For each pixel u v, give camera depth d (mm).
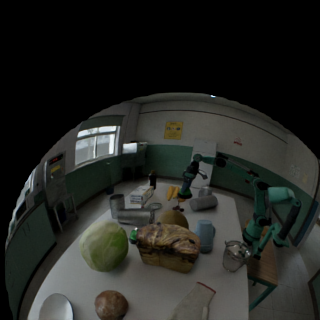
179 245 400
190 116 1960
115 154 2537
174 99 1244
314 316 1157
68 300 341
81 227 1814
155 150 3068
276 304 1290
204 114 1808
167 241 398
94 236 343
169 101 1387
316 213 1476
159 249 422
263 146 2123
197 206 771
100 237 342
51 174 937
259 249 590
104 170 2452
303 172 1452
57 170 1021
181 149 2946
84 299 378
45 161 596
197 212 810
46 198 1145
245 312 416
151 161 3376
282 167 2361
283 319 1162
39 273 1141
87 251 342
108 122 1301
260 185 471
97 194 2637
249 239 697
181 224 549
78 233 1712
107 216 702
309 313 1197
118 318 346
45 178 850
